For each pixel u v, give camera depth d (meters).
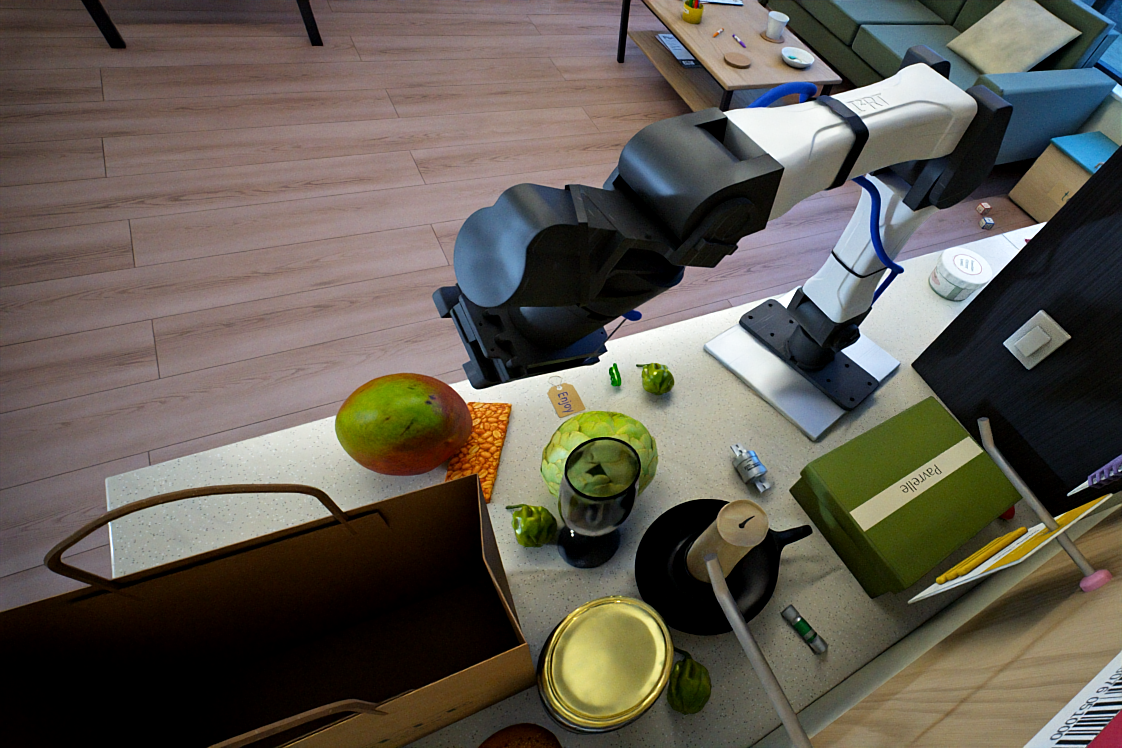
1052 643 0.274
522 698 0.506
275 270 1.619
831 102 0.388
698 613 0.557
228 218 1.684
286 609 0.410
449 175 2.015
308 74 2.154
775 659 0.576
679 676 0.522
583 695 0.398
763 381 0.770
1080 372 0.653
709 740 0.521
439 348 1.596
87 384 1.320
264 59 2.145
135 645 0.355
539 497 0.615
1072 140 2.631
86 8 1.876
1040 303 0.667
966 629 0.406
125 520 0.514
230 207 1.710
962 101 0.427
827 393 0.778
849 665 0.589
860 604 0.630
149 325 1.438
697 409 0.731
